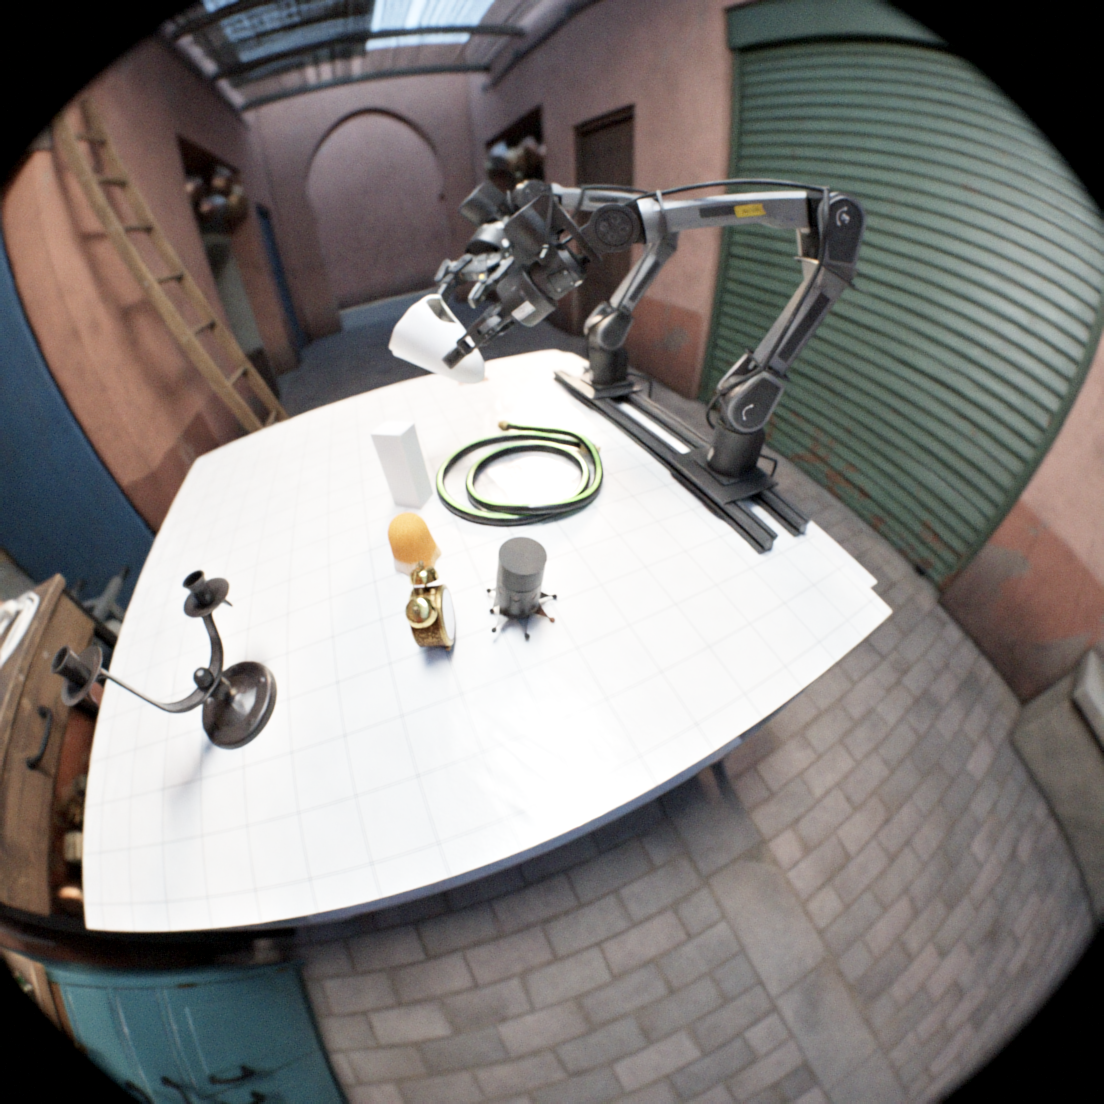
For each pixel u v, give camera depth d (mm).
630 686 393
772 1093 320
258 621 468
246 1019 332
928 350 1010
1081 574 581
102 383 819
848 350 1371
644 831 872
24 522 844
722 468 559
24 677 280
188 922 206
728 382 499
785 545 519
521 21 1567
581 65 1554
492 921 733
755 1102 313
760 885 731
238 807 300
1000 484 901
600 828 884
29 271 370
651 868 804
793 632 420
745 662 400
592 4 1014
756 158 1211
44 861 184
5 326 398
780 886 718
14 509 782
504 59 2140
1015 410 752
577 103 1868
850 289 1215
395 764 344
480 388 937
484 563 521
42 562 993
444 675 411
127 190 569
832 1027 411
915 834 707
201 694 325
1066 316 399
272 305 3281
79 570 1140
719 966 608
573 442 689
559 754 349
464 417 824
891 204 811
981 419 906
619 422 745
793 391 1783
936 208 650
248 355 2554
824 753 943
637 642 428
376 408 909
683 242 1889
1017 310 580
